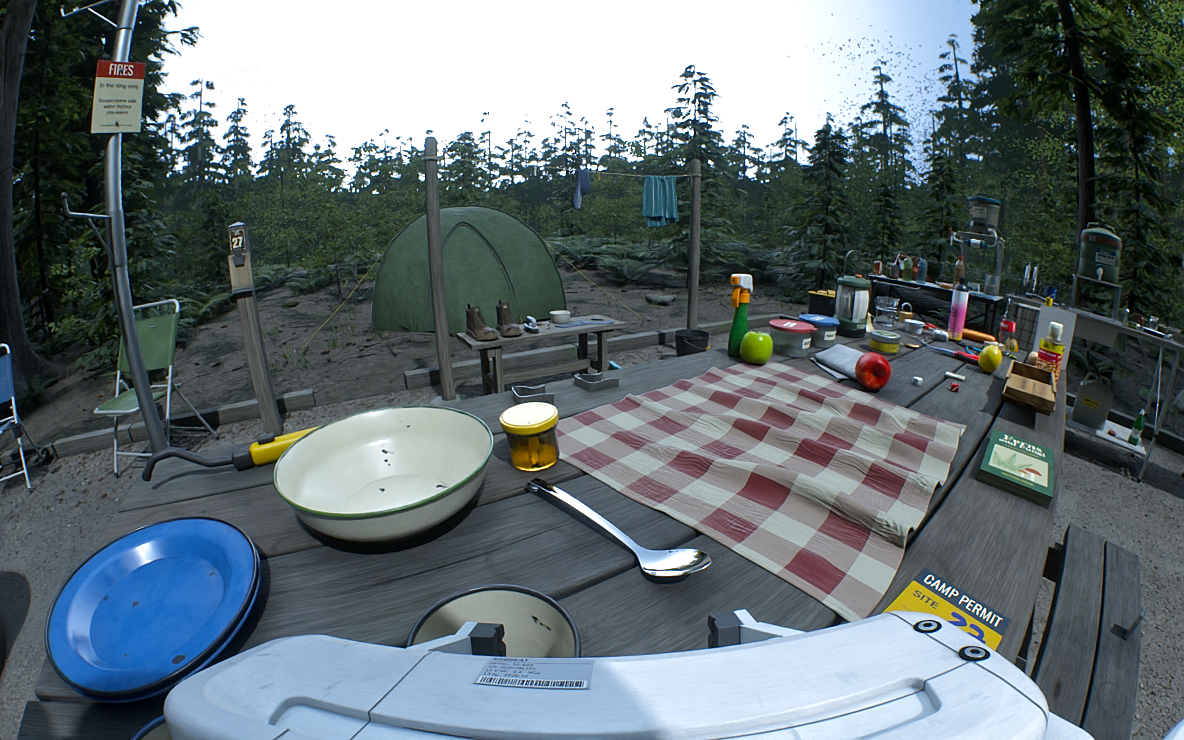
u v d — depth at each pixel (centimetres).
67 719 10.2
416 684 8.8
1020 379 61.3
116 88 53.8
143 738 9.1
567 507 43.4
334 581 31.6
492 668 9.8
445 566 34.7
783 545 35.5
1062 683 29.2
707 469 48.6
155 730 9.9
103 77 48.8
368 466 47.5
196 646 19.4
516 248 486.9
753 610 29.0
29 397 211.6
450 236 479.5
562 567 35.0
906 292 566.4
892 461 47.4
